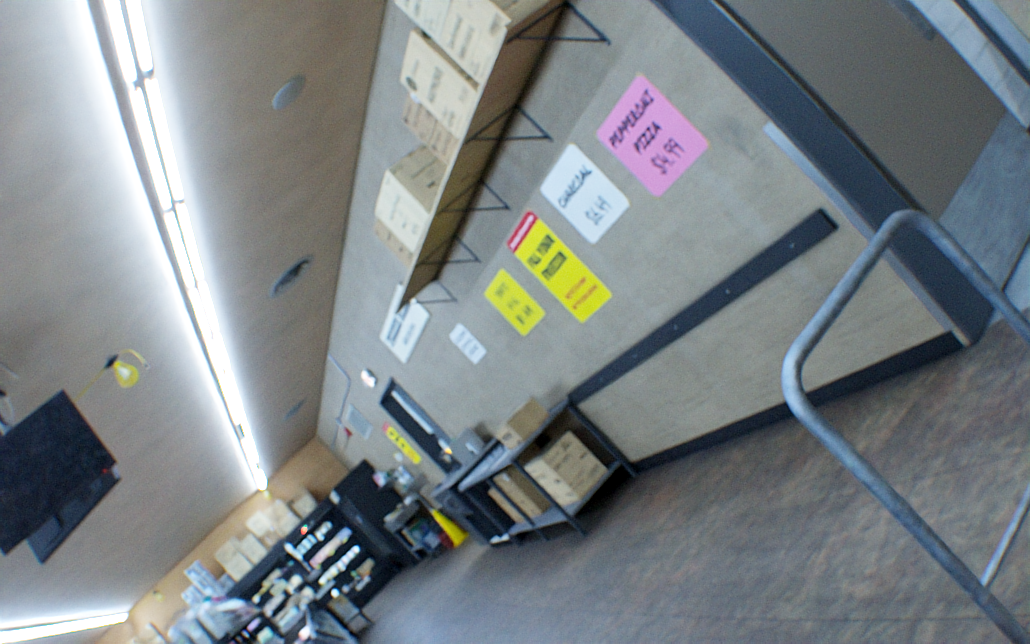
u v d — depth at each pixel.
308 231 6.619
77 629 12.125
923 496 2.485
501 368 6.952
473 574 8.597
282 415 12.294
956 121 3.386
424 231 5.108
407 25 4.473
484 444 8.313
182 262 4.828
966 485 2.303
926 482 2.540
